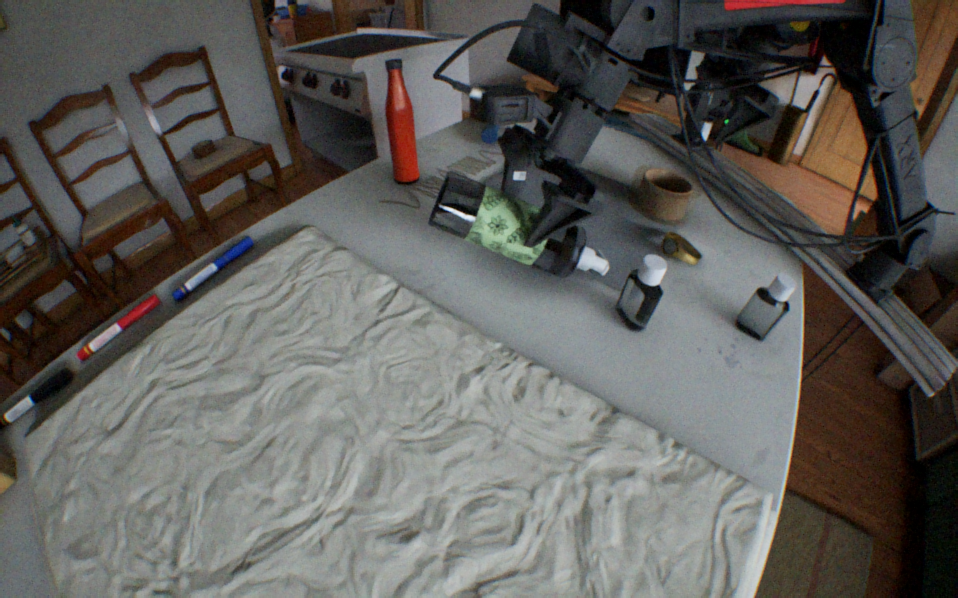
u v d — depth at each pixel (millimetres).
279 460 258
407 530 222
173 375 314
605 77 283
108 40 1071
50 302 1298
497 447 266
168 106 1448
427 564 205
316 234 474
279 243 464
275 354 334
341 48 1618
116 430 264
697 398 303
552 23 267
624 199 547
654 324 371
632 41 247
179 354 333
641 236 477
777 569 616
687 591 173
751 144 2529
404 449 267
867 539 578
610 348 353
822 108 2005
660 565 190
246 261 475
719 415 287
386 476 251
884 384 935
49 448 238
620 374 330
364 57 1279
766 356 326
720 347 342
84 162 1229
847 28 194
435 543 216
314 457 261
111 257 1436
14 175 974
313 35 2993
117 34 1089
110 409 279
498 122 295
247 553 203
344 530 221
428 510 233
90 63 1058
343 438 274
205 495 232
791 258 442
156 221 1252
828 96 1920
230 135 1693
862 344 1090
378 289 395
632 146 712
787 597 555
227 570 193
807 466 803
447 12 2279
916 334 280
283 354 334
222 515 222
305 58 1538
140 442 258
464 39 1534
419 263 457
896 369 880
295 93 2112
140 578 176
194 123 1599
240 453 260
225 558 199
